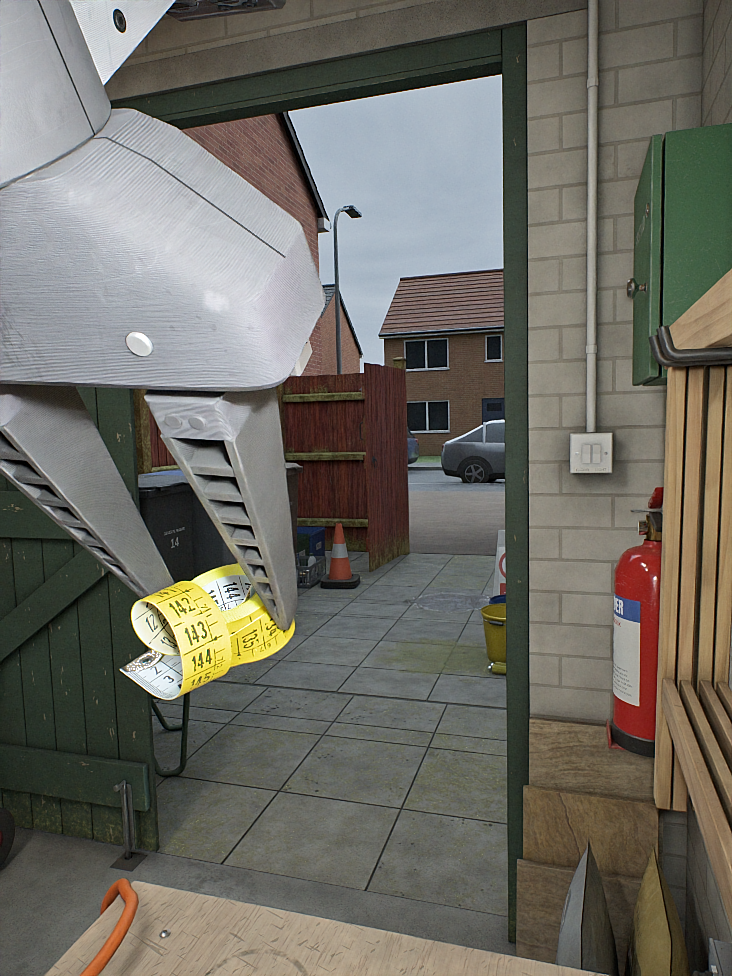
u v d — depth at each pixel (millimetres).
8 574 2120
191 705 3190
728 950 1022
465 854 2040
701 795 702
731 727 838
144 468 4720
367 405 5599
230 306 132
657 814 1483
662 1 1383
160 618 246
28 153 122
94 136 134
